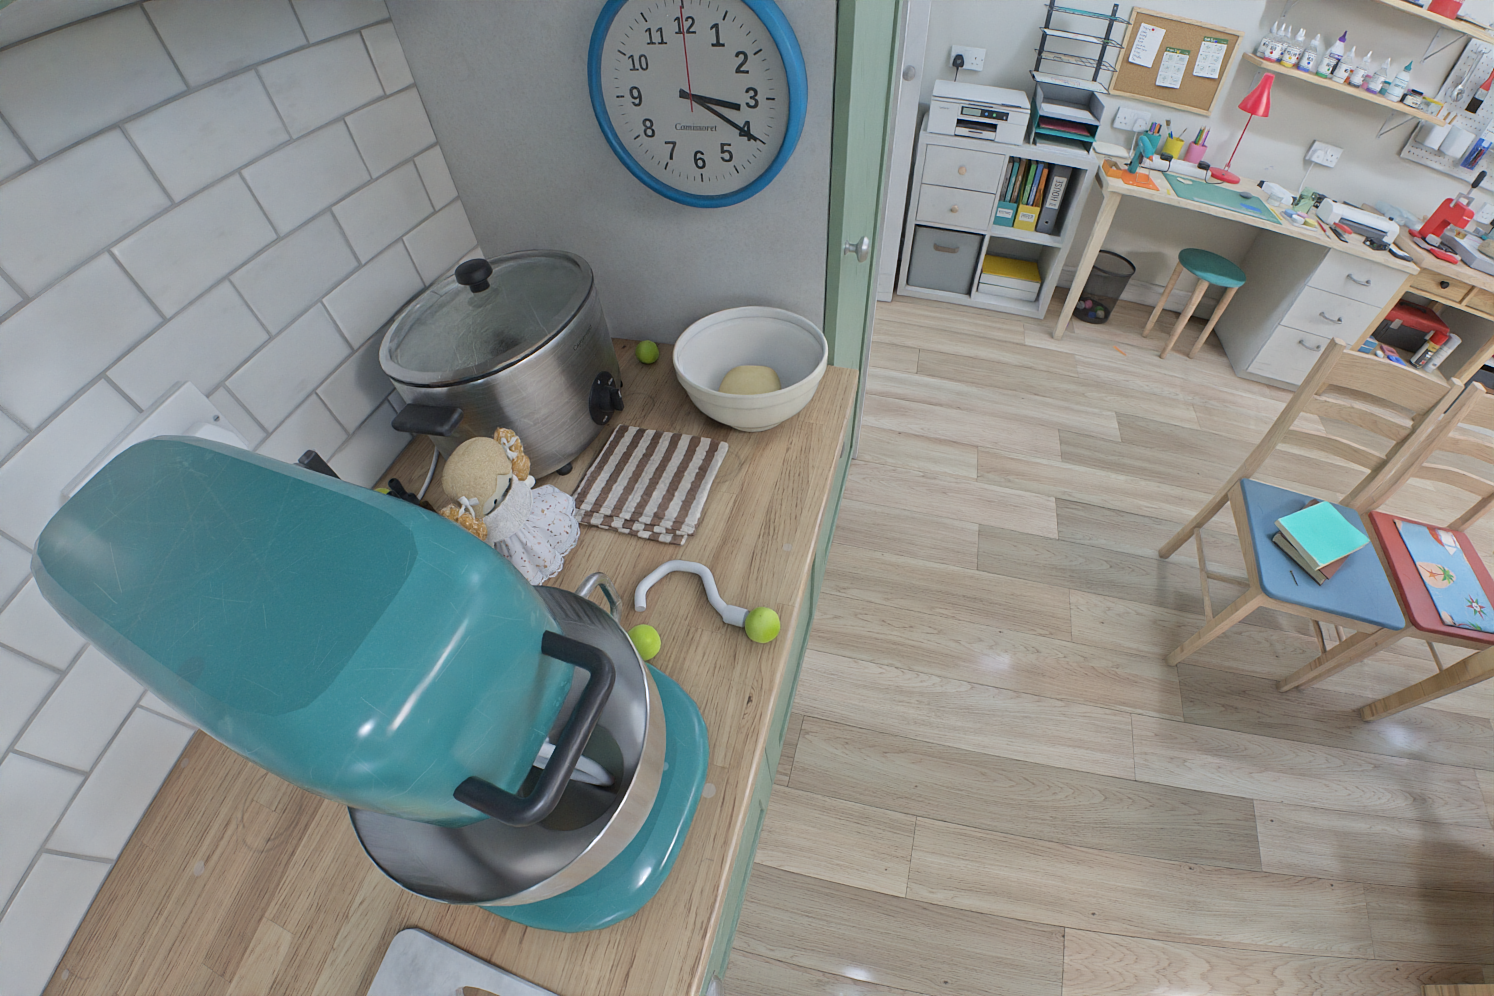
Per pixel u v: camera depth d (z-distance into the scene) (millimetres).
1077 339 2426
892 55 832
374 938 377
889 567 1676
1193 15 1638
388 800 168
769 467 682
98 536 191
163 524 195
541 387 571
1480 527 1797
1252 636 1526
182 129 346
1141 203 2278
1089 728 1377
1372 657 1469
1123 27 1750
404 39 518
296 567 182
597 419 676
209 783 437
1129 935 1085
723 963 915
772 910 1141
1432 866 1098
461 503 445
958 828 1241
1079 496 1851
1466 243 1658
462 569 191
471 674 187
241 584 177
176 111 336
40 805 321
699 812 450
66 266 295
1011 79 2024
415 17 497
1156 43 1750
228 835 412
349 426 609
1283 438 1216
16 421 286
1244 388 2263
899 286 2575
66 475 327
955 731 1381
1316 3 1455
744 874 1007
